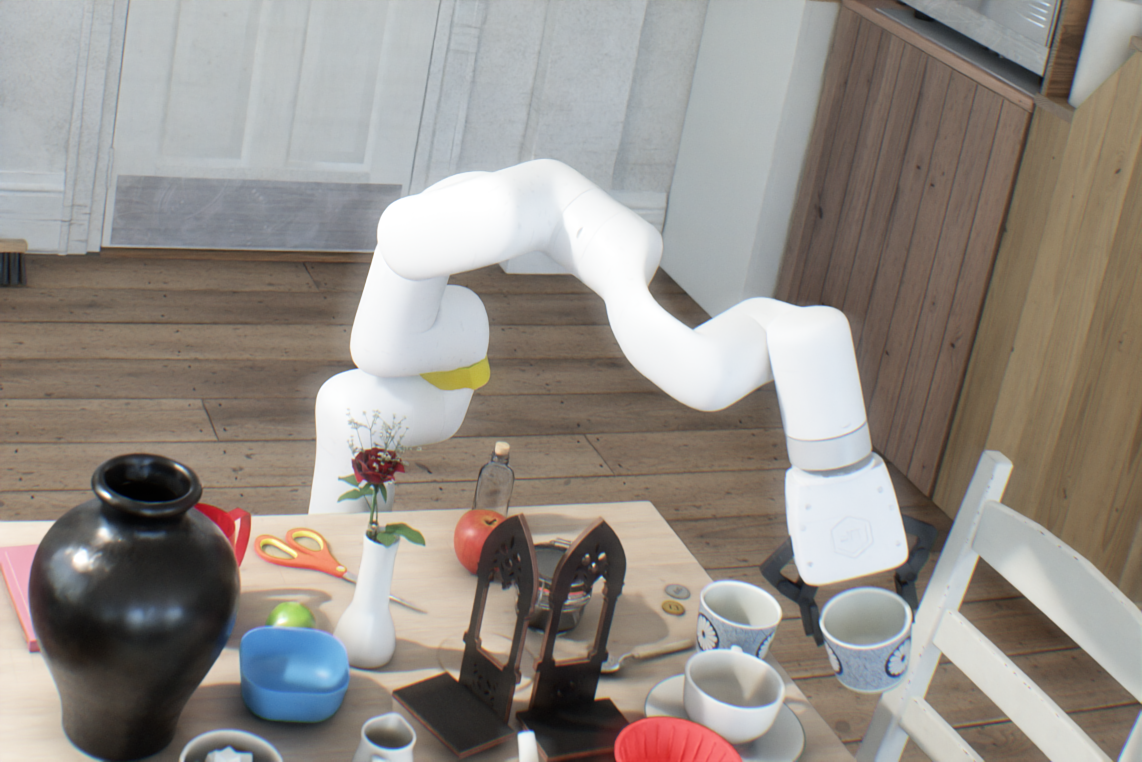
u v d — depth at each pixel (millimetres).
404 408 2004
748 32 4486
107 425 3540
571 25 4500
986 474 1993
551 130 4567
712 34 4657
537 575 1579
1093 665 3238
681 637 1821
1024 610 3397
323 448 2011
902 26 4018
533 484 3596
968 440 3678
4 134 4173
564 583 1608
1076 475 3360
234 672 1647
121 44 4205
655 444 3844
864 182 4106
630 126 4723
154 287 4198
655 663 1769
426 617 1786
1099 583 1823
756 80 4435
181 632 1435
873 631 1648
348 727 1596
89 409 3589
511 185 1731
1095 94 3393
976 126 3733
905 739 2061
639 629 1824
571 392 4027
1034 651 3264
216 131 4353
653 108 4730
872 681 1584
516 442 3757
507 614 1814
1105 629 1803
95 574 1432
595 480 3652
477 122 4571
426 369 1979
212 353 3923
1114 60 3431
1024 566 1923
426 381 2035
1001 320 3609
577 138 4599
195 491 1476
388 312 1928
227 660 1663
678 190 4773
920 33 3974
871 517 1592
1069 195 3443
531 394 3991
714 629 1757
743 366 1599
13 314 3937
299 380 3867
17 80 4147
